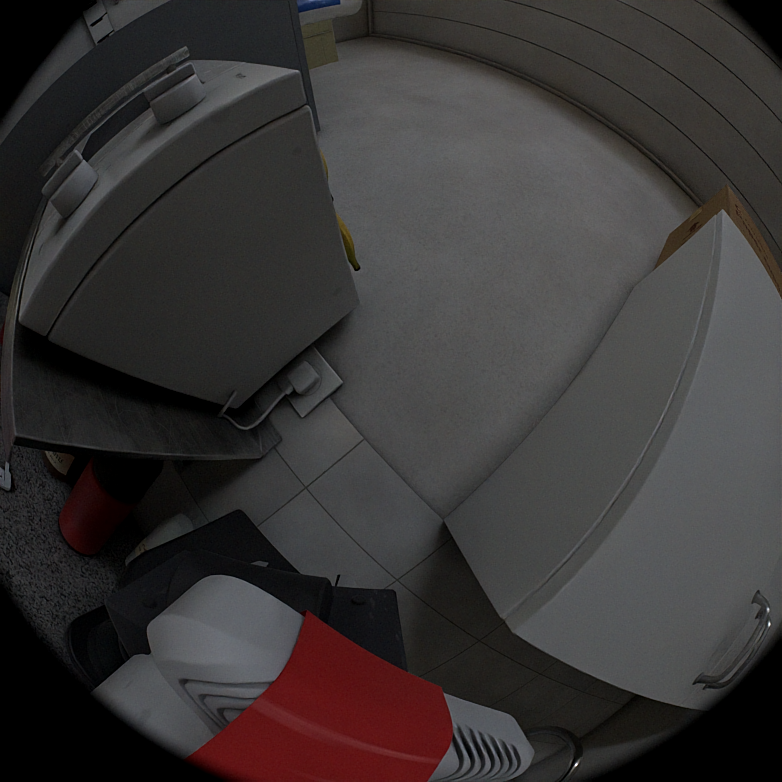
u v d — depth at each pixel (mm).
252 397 427
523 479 301
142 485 225
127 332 160
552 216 577
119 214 101
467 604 334
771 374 154
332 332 477
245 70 128
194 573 59
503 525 240
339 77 833
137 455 156
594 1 334
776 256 445
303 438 415
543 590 122
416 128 673
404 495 394
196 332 230
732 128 336
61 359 110
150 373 208
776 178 278
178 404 267
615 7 302
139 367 191
